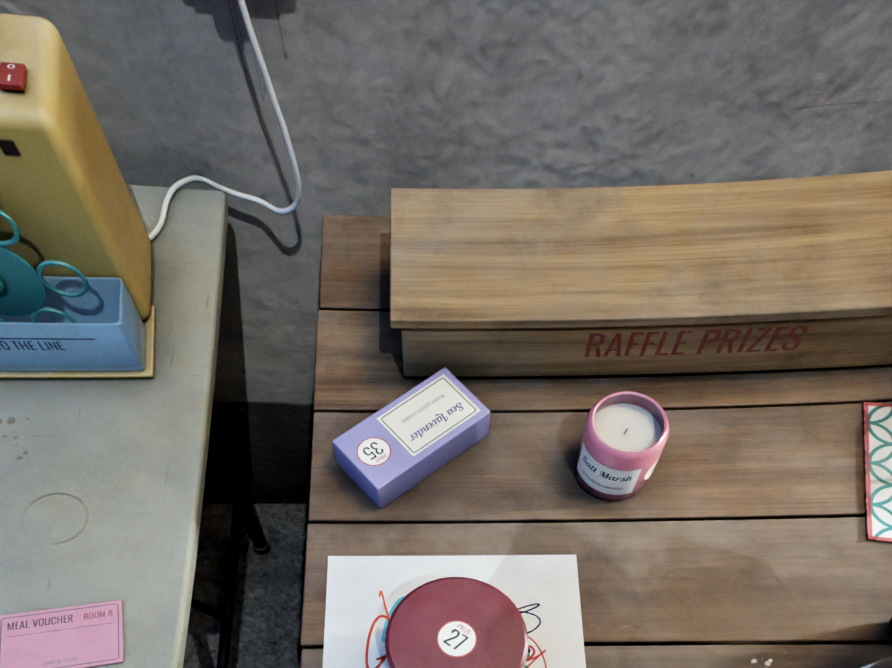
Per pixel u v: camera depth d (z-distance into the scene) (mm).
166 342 910
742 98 965
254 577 1622
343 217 989
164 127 981
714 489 852
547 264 835
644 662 774
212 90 944
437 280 824
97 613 779
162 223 966
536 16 882
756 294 823
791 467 864
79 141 763
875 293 823
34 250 818
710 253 843
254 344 1285
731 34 908
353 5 871
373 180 1034
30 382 883
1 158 738
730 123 989
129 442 858
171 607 785
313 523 833
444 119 969
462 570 808
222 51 909
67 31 901
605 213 862
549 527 831
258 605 1596
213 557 1635
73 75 774
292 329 1256
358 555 813
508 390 898
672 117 978
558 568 811
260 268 1153
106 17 888
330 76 928
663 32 901
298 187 962
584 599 799
